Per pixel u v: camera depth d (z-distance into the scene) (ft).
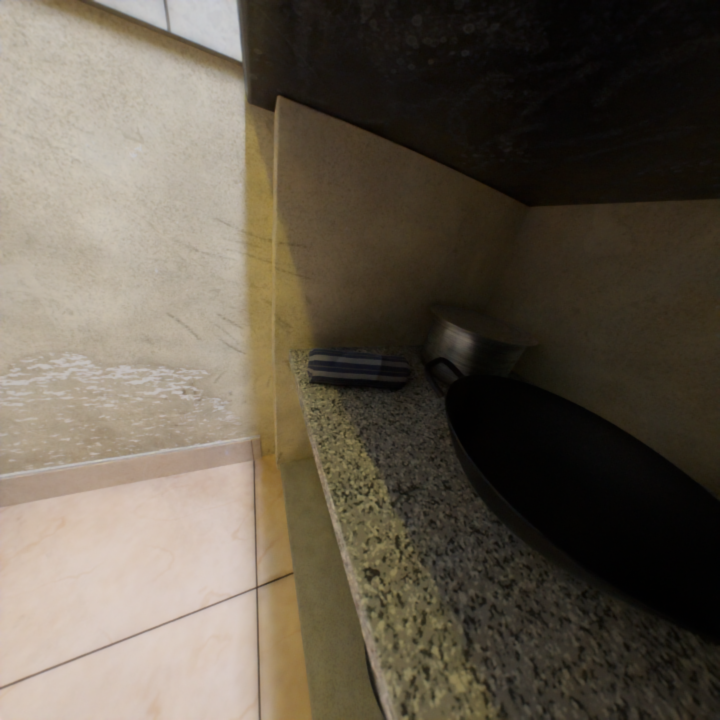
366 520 0.593
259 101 0.863
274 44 0.572
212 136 0.908
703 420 0.908
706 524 0.506
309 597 1.234
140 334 1.205
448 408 0.760
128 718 0.849
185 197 0.981
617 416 1.172
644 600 0.397
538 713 0.341
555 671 0.385
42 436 1.274
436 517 0.627
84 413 1.303
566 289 1.374
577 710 0.347
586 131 0.665
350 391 1.119
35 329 1.008
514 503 0.682
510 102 0.623
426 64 0.554
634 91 0.492
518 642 0.415
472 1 0.390
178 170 0.924
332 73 0.648
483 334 1.078
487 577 0.510
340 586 1.301
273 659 1.066
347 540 0.542
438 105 0.706
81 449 1.415
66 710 0.835
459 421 0.868
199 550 1.410
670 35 0.368
